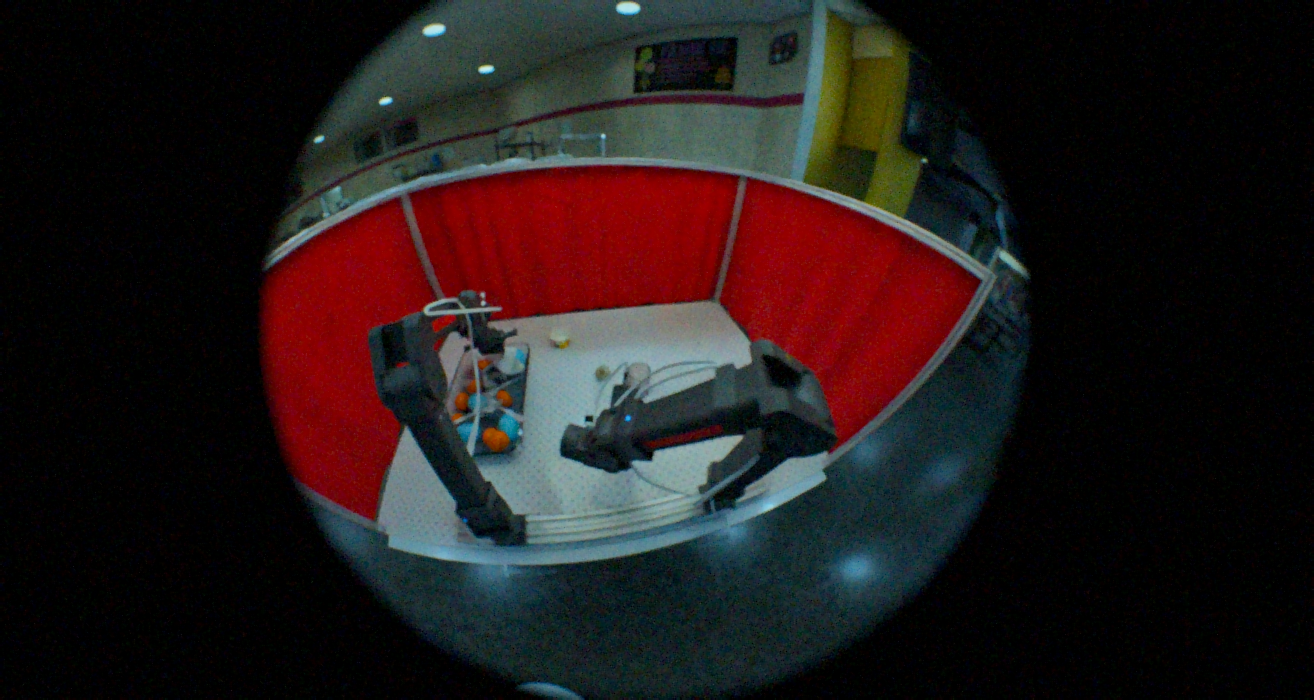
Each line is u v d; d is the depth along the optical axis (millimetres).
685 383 753
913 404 1527
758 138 1919
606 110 2505
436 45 1083
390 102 1858
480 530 301
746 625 584
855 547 780
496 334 601
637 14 1327
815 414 181
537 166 629
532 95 2829
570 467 522
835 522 930
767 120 1732
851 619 448
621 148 2725
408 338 227
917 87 628
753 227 823
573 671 396
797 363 231
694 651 505
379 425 423
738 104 1815
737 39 1390
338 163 2389
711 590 749
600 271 956
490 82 2670
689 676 396
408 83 1594
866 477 1109
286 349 173
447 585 588
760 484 472
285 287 174
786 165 1695
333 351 313
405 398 218
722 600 704
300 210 2239
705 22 1378
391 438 453
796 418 168
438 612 450
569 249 870
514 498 442
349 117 1467
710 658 467
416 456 461
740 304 987
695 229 920
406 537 294
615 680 379
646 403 293
